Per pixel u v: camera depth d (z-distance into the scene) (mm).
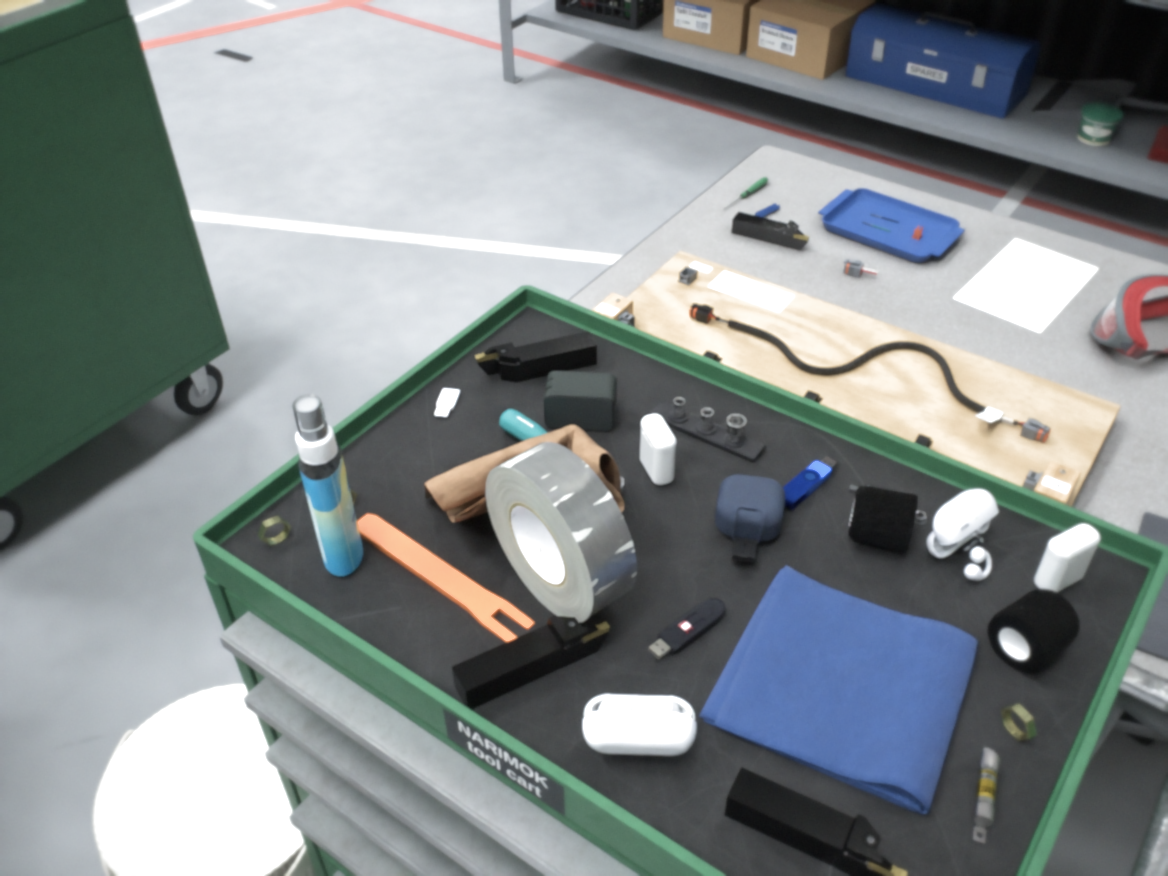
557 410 1019
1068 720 792
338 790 1001
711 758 772
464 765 818
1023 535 927
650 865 729
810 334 1419
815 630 847
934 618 862
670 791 753
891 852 719
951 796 748
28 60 1789
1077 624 811
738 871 710
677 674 825
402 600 882
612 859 762
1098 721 769
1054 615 804
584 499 786
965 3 3527
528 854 766
